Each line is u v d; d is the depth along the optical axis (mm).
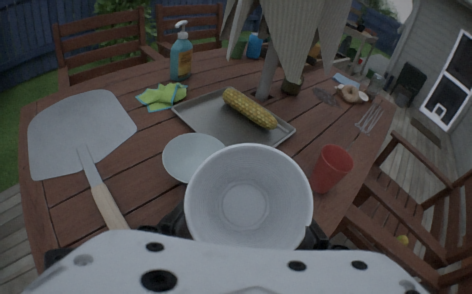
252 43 891
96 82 613
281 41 440
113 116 502
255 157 130
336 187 462
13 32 1247
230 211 176
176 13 1163
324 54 504
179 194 384
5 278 471
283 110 661
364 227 474
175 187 402
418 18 2496
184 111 567
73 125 449
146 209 346
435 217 653
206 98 621
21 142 367
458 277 270
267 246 119
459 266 905
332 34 469
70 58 843
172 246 51
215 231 132
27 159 341
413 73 2766
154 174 405
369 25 7846
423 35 2577
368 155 575
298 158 512
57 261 50
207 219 134
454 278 281
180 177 347
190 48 638
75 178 351
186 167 387
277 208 159
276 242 119
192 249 51
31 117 436
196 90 660
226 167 138
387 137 2116
